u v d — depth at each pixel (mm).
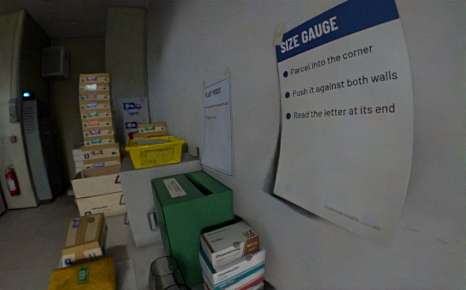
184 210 422
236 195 523
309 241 295
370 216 164
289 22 279
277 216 370
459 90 101
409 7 123
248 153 444
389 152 164
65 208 2219
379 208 158
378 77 174
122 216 861
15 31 1630
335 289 240
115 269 464
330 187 223
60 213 2052
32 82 2276
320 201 230
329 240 257
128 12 2590
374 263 187
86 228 587
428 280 119
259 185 418
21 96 1953
